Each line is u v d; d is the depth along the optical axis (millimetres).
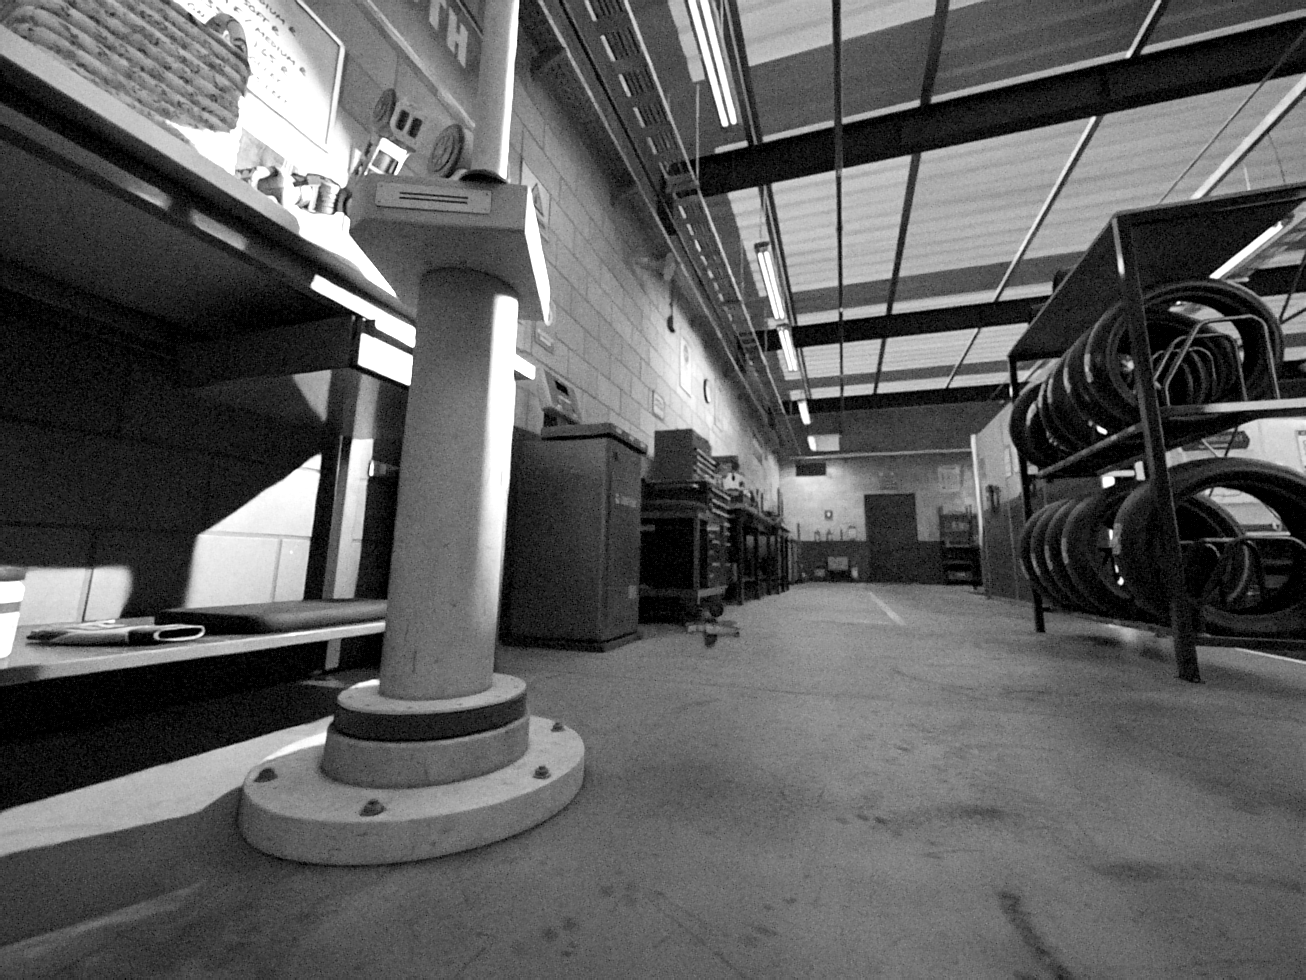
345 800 675
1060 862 646
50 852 633
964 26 3924
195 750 975
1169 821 758
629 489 2476
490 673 876
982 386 11058
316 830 621
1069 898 575
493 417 909
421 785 717
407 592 822
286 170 1494
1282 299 7781
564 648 2169
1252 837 715
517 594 2296
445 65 2254
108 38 715
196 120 803
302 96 1636
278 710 1241
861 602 5523
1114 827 737
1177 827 740
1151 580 1877
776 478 13438
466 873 604
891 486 13100
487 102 845
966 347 9497
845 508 13357
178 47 787
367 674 1649
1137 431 2131
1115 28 3960
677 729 1146
